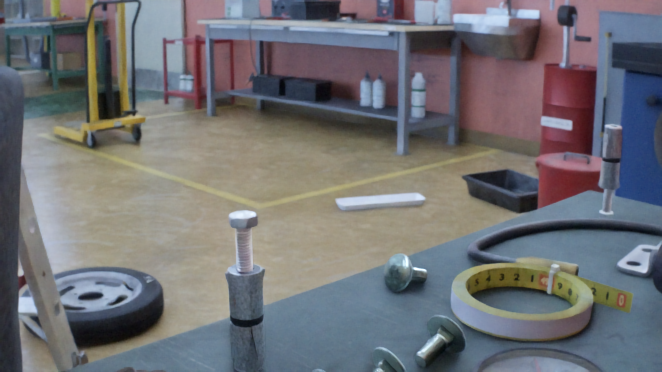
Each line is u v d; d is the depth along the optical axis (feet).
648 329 1.327
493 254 1.748
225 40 21.326
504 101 15.439
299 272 8.952
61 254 9.531
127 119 16.471
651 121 5.130
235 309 1.170
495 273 1.527
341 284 1.579
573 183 8.914
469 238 1.863
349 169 14.020
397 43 14.697
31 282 5.247
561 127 13.126
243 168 14.142
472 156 15.111
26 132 18.453
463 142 16.480
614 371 1.179
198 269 9.045
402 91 14.867
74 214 11.295
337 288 1.558
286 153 15.404
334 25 15.667
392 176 13.465
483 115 15.924
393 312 1.439
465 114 16.282
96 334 6.952
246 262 1.159
